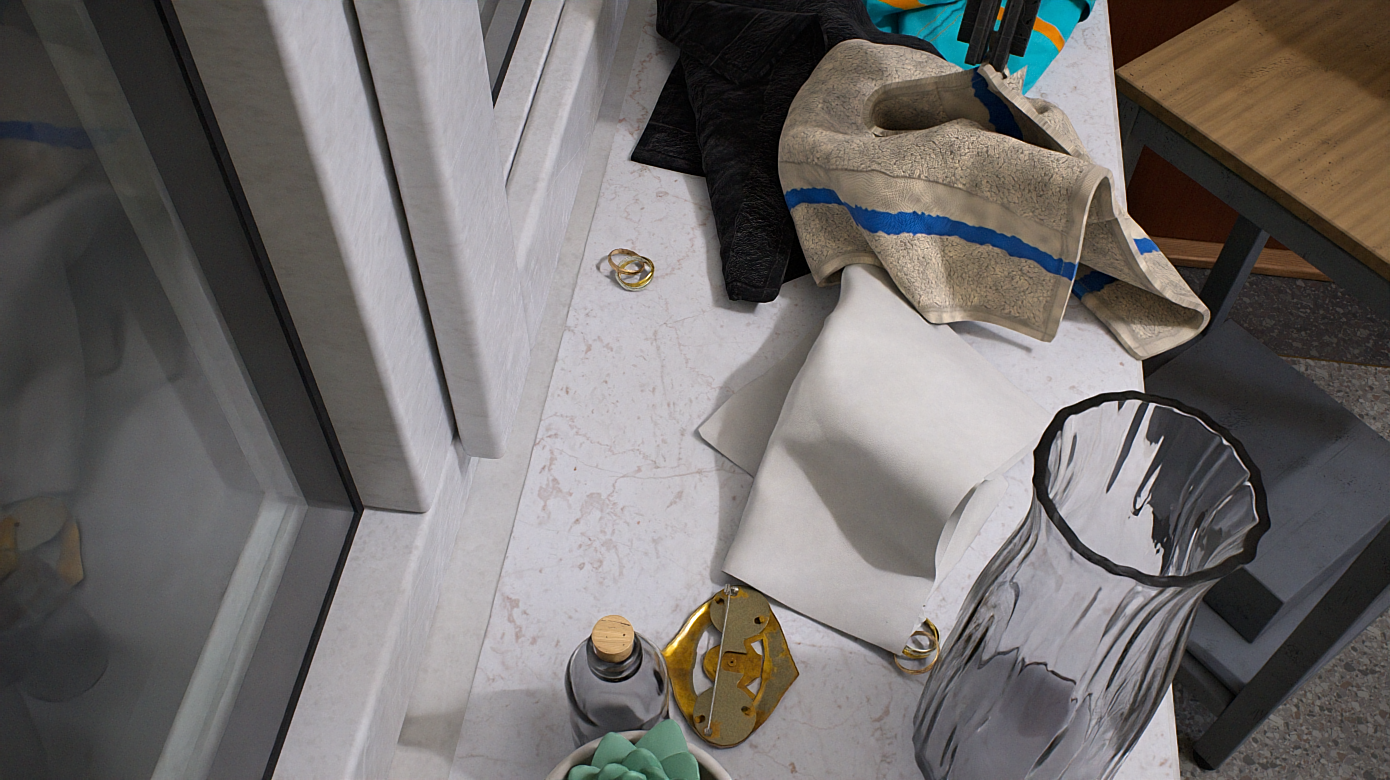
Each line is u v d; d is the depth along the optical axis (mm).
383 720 501
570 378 643
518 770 521
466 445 559
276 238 404
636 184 727
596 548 584
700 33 765
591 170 735
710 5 771
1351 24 1126
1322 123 1047
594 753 447
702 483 606
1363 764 1502
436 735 530
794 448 577
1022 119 623
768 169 706
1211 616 1452
